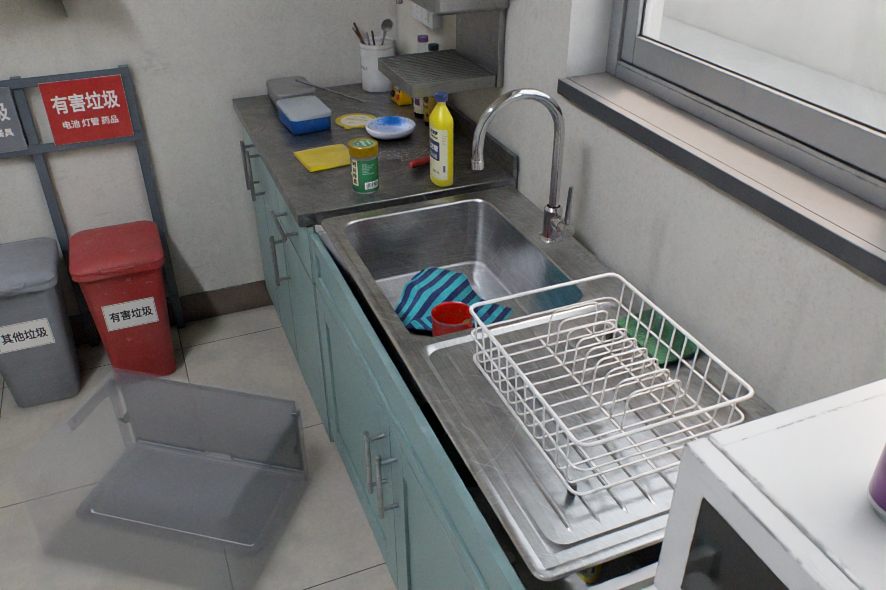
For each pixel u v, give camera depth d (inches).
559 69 70.06
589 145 68.01
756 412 50.17
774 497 31.17
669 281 61.20
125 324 100.91
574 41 67.84
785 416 35.23
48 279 93.40
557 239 69.52
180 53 99.54
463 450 47.32
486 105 86.16
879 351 43.97
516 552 74.09
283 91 99.46
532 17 72.64
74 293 108.83
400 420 57.72
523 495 44.64
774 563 29.95
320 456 94.50
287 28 102.97
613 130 64.08
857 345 45.33
